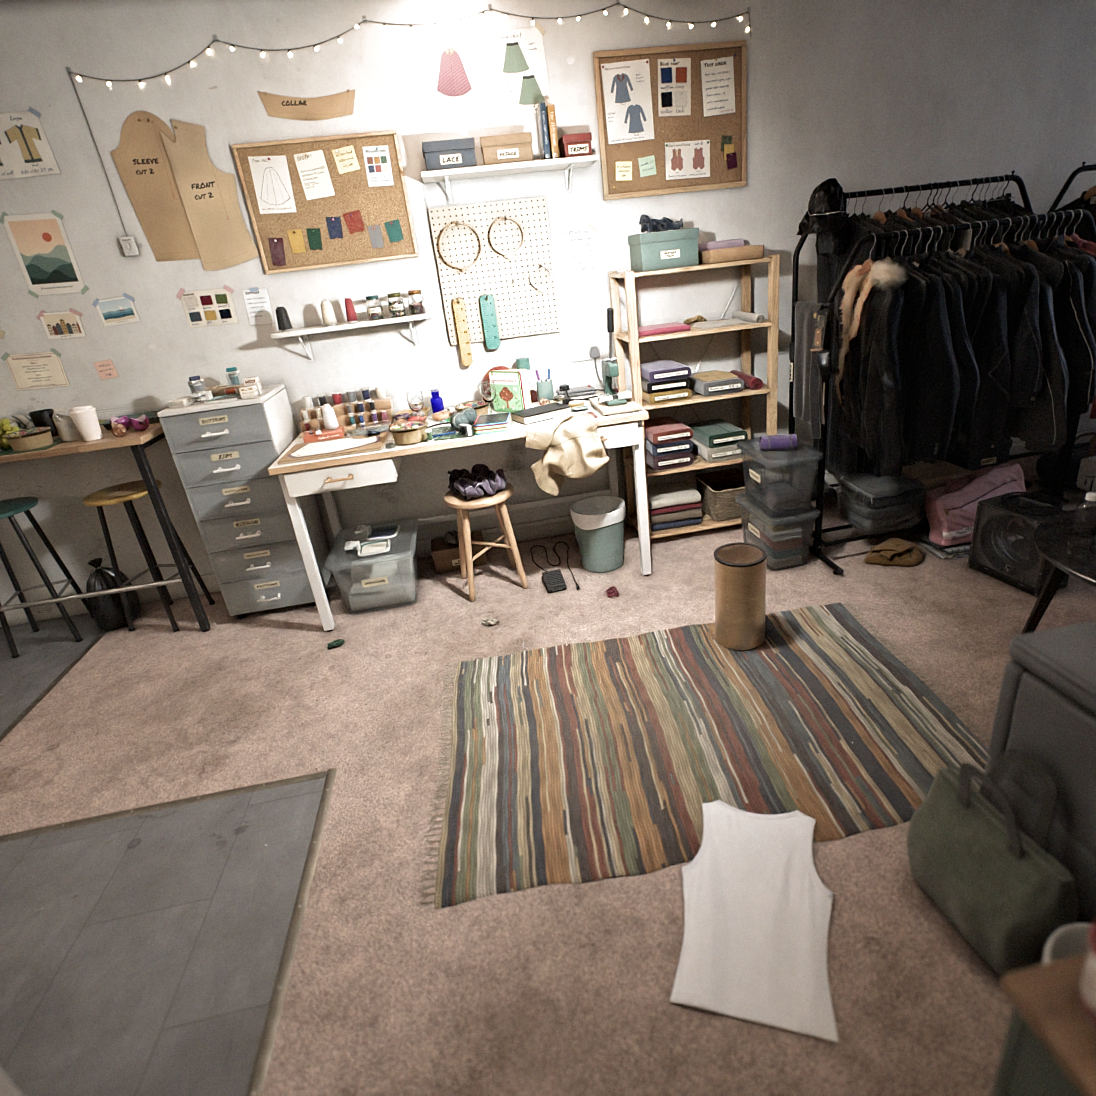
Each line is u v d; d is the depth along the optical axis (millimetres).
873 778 1693
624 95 2722
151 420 2725
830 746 1817
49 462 2887
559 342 3074
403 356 2978
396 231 2766
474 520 3336
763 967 1280
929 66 2894
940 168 3070
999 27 2884
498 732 2028
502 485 2747
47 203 2536
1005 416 2450
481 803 1763
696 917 1387
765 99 2830
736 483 3430
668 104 2762
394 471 2514
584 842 1608
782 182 2972
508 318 2971
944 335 2265
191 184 2585
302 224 2697
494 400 2889
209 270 2714
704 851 1538
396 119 2627
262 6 2423
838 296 2652
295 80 2522
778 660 2214
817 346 2454
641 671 2243
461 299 2882
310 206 2678
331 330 2723
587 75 2683
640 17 2638
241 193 2631
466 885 1530
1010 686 1244
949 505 2712
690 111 2788
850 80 2860
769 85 2812
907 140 2996
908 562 2708
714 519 3233
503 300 2938
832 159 2971
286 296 2801
